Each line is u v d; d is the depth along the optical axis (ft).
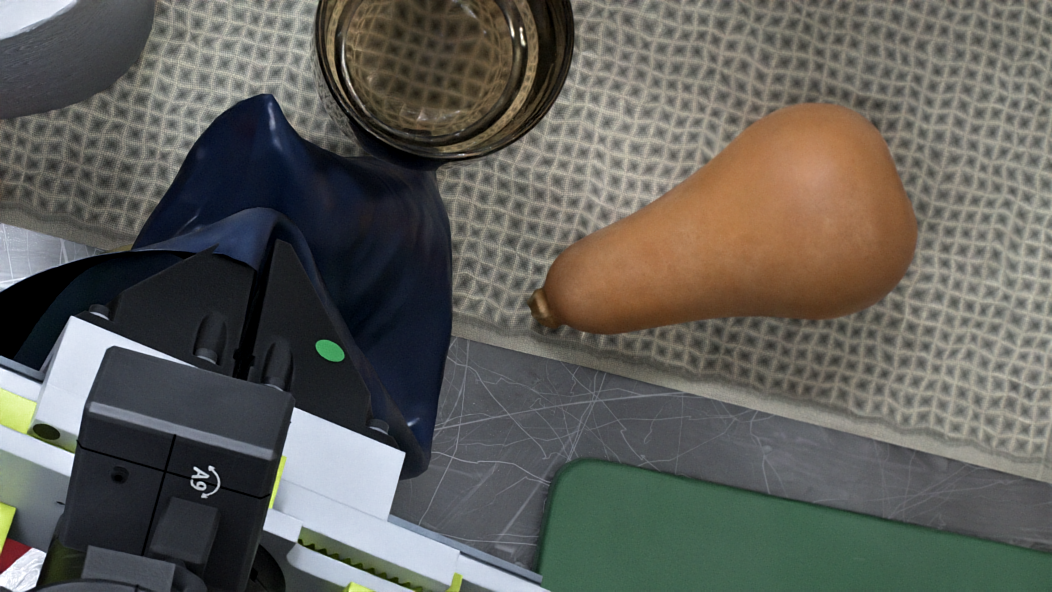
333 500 2.317
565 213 3.109
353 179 2.870
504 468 3.118
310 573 2.283
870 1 3.109
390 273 2.931
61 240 3.118
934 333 3.109
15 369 2.346
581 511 3.069
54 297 2.600
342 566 2.295
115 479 2.056
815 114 2.937
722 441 3.118
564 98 3.109
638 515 3.069
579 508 3.069
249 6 3.109
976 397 3.109
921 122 3.109
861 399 3.109
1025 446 3.109
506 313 3.109
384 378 3.007
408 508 3.118
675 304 2.990
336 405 2.380
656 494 3.069
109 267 2.538
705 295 2.976
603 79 3.109
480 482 3.118
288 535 2.251
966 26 3.109
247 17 3.109
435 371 3.025
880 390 3.109
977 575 3.069
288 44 3.109
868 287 2.935
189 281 2.426
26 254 3.118
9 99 2.876
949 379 3.109
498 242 3.109
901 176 3.109
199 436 2.028
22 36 2.370
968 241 3.109
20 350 2.508
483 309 3.109
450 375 3.118
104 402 2.034
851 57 3.109
